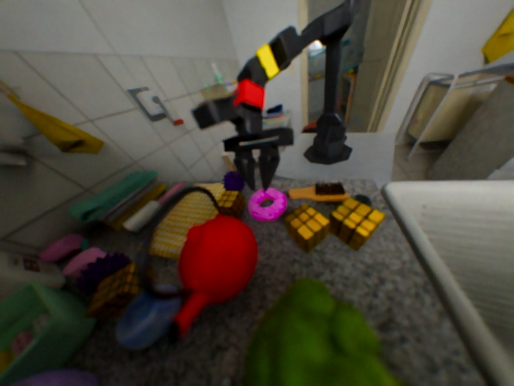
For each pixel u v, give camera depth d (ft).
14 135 1.189
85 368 0.635
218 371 0.519
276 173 1.958
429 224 0.896
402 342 0.458
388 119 4.926
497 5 2.942
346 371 0.218
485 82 2.976
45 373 0.505
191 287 0.481
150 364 0.585
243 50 4.701
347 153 1.811
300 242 0.736
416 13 3.308
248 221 1.047
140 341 0.541
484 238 0.809
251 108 0.688
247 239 0.635
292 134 0.668
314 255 0.737
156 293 0.357
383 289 0.567
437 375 0.400
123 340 0.526
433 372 0.405
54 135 1.246
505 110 2.131
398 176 4.233
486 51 3.358
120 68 1.857
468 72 3.544
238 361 0.525
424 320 0.480
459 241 0.842
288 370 0.237
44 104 1.324
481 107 2.669
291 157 2.194
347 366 0.227
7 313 0.797
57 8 1.402
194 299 0.476
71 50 1.485
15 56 1.193
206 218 1.179
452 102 3.391
